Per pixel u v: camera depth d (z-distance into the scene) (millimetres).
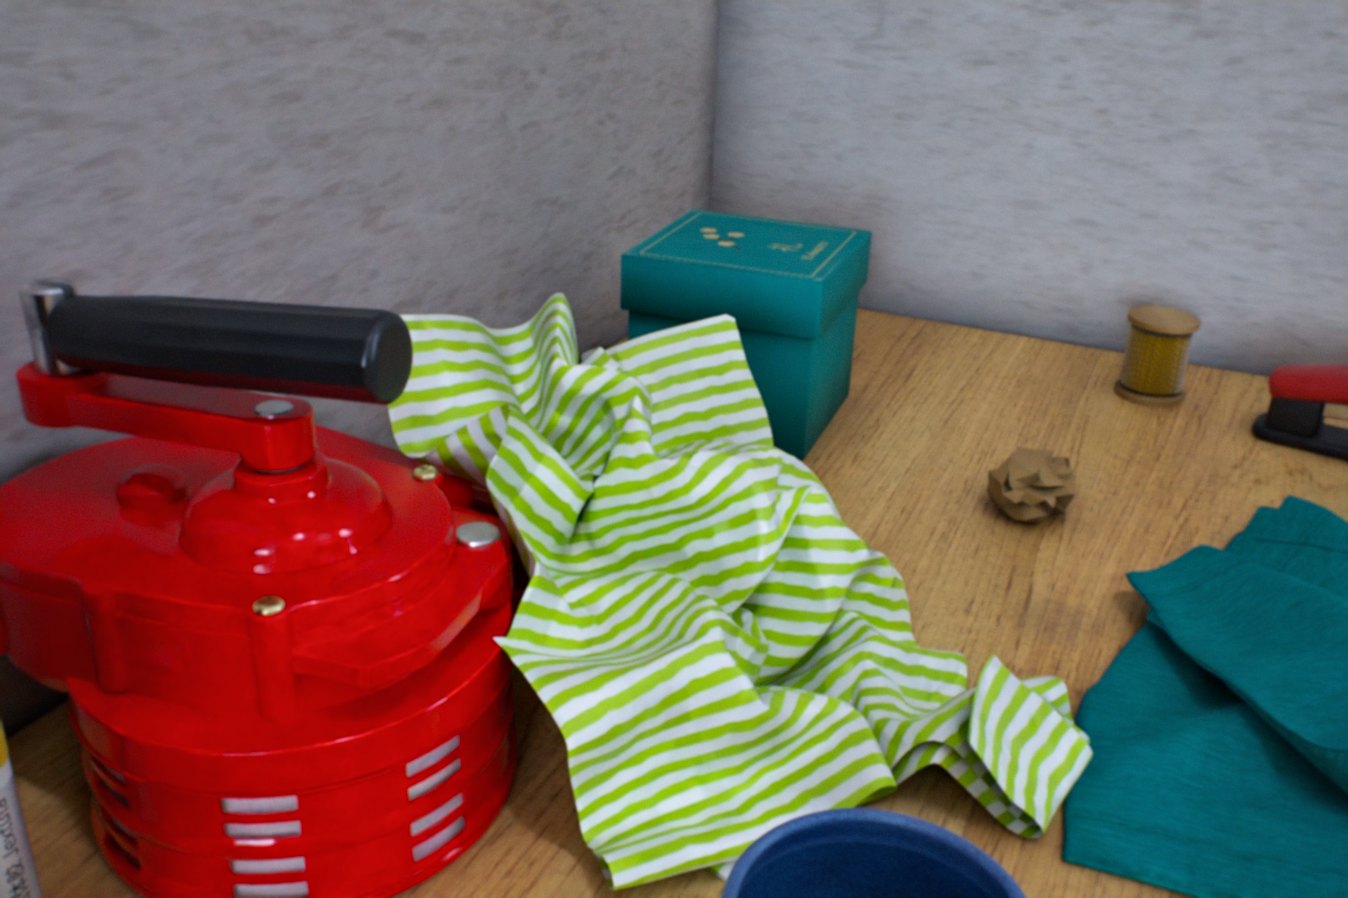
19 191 446
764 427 597
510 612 449
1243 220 861
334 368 378
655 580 480
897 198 958
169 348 393
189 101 508
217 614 377
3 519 421
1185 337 808
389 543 414
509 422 467
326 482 418
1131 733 493
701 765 436
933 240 958
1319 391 750
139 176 493
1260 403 834
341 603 385
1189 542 656
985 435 773
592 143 822
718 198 1021
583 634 457
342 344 377
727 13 960
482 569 429
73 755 476
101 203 479
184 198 516
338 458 472
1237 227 864
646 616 464
